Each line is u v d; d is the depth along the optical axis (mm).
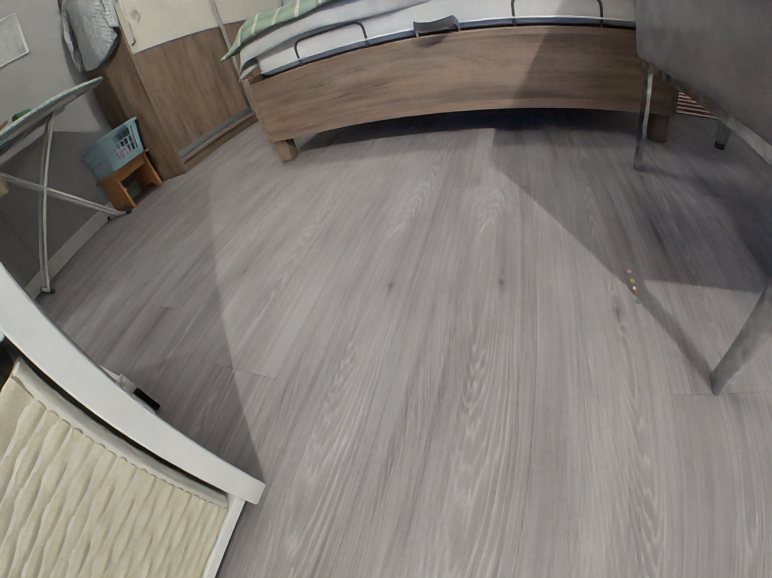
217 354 571
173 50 1496
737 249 457
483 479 338
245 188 1179
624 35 621
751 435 253
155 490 231
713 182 620
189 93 1716
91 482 170
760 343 228
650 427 319
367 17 810
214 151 1988
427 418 409
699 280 439
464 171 856
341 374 486
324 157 1189
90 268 1173
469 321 504
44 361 146
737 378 310
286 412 456
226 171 1465
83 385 175
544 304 492
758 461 228
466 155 929
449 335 494
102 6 903
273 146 1543
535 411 380
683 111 993
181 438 264
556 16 672
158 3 1255
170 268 879
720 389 299
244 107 2223
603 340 422
